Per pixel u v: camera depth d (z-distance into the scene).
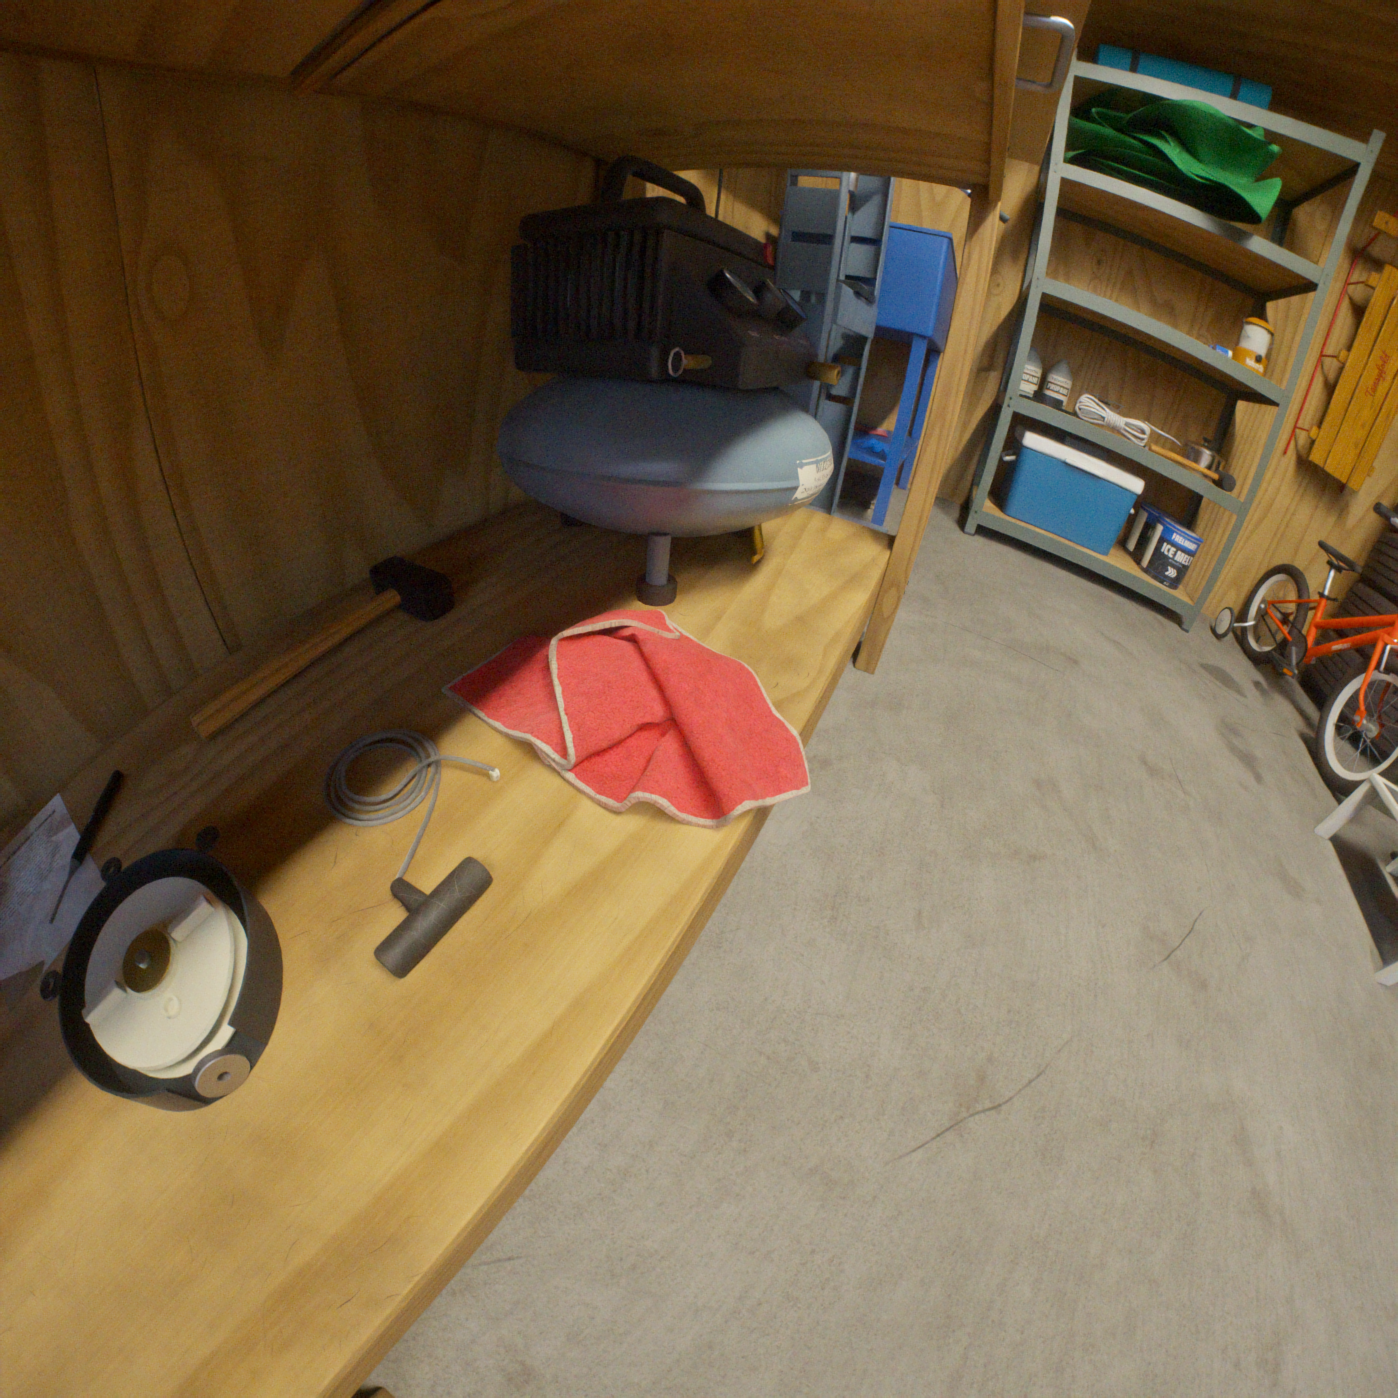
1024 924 0.483
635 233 0.320
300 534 0.479
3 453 0.154
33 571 0.212
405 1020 0.205
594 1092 0.255
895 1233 0.247
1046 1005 0.403
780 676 0.449
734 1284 0.222
